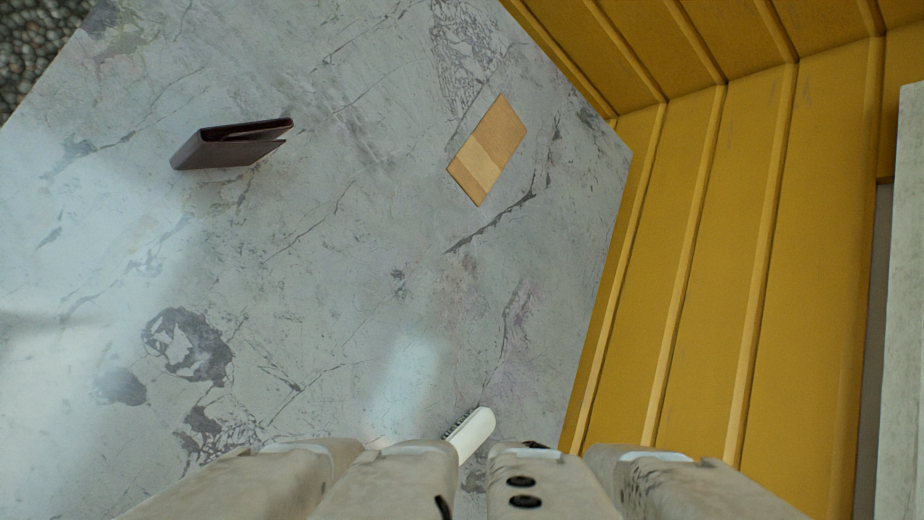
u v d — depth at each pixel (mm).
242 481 64
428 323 702
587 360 1014
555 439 852
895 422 600
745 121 1017
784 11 925
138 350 489
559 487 62
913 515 553
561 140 904
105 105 483
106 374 472
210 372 527
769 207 901
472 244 760
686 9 985
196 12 537
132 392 484
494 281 784
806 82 960
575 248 912
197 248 526
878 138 821
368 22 668
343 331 623
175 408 505
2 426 425
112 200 482
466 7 779
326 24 631
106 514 466
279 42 592
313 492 75
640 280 1014
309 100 611
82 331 462
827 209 823
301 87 606
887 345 640
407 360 678
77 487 454
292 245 589
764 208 902
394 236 676
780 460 707
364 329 641
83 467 458
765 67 1038
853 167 825
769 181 921
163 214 508
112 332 476
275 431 565
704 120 1093
